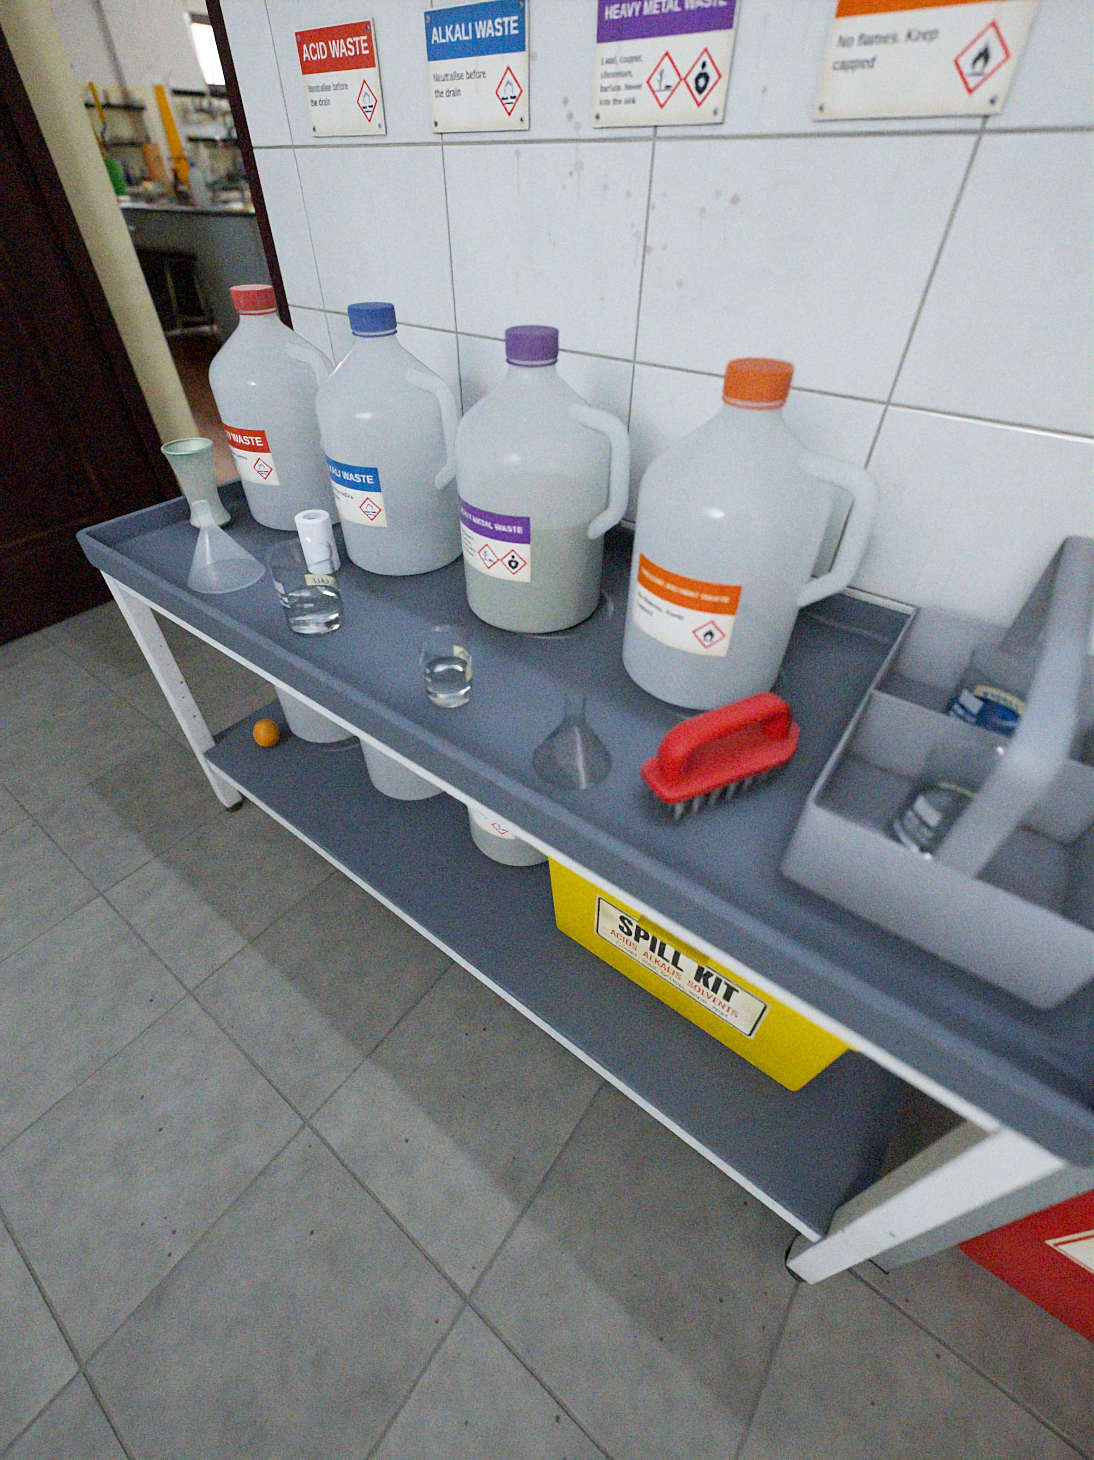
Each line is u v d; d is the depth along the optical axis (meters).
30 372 1.531
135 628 0.973
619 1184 0.810
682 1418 0.658
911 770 0.562
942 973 0.438
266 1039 0.944
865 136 0.543
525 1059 0.923
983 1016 0.415
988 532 0.641
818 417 0.679
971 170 0.514
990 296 0.547
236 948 1.054
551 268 0.770
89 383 1.627
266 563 0.889
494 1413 0.661
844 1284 0.737
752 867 0.504
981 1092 0.371
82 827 1.246
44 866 1.177
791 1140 0.697
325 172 0.895
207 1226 0.778
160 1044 0.939
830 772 0.509
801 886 0.490
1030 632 0.591
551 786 0.569
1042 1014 0.416
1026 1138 0.368
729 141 0.600
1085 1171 0.461
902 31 0.494
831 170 0.566
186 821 1.258
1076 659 0.377
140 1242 0.766
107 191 1.564
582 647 0.733
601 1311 0.720
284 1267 0.749
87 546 0.868
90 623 1.801
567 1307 0.722
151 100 7.777
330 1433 0.651
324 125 0.850
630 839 0.525
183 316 4.174
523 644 0.738
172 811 1.277
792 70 0.547
